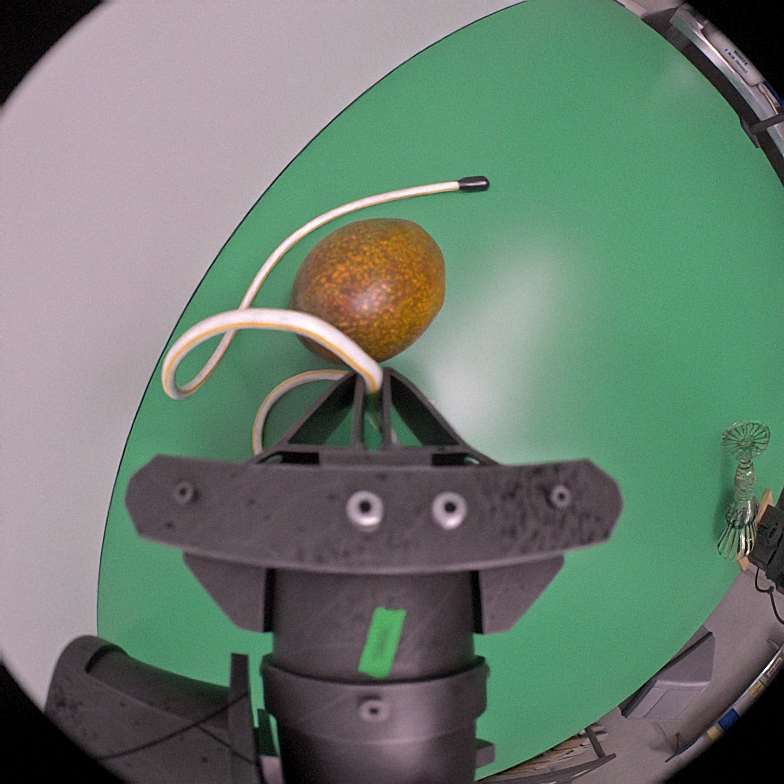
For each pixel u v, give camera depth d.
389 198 0.200
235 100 0.110
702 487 0.234
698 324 0.217
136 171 0.092
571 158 0.202
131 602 0.235
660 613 0.252
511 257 0.210
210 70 0.079
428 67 0.191
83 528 0.182
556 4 0.170
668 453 0.228
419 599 0.064
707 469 0.232
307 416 0.109
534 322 0.215
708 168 0.199
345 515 0.059
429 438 0.123
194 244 0.173
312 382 0.216
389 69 0.187
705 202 0.204
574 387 0.219
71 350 0.114
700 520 0.239
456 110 0.197
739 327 0.218
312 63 0.125
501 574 0.080
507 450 0.223
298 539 0.056
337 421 0.131
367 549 0.055
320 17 0.091
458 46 0.188
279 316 0.101
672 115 0.192
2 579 0.056
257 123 0.139
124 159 0.080
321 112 0.178
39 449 0.108
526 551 0.055
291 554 0.054
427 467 0.069
